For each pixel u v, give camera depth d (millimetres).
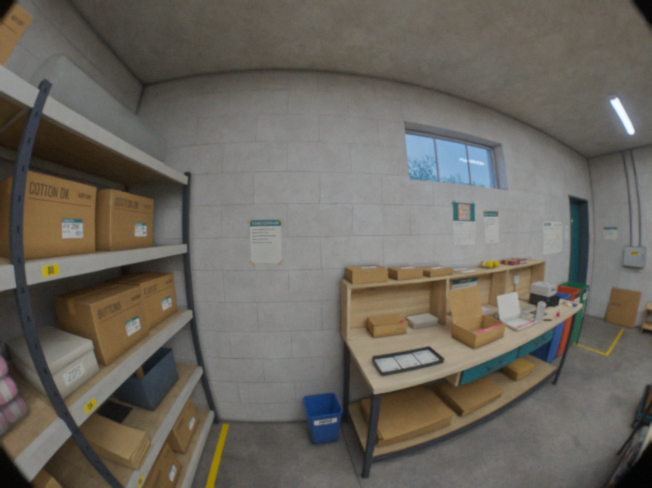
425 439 1055
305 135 1552
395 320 1466
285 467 1030
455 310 1324
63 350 382
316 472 996
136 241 923
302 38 1184
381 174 1632
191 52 1141
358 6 897
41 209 361
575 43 541
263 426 1446
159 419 763
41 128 331
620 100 669
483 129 1797
